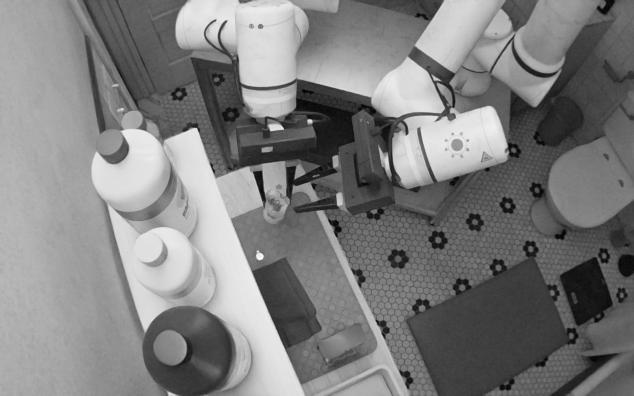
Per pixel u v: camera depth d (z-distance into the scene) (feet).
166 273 1.406
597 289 6.563
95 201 1.923
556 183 5.708
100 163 1.376
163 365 1.154
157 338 1.096
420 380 6.128
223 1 2.529
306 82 4.475
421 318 6.416
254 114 2.448
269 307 3.556
